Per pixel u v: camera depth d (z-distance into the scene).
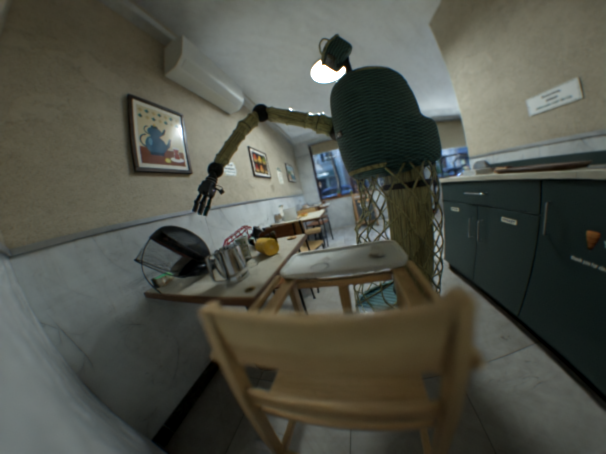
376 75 0.505
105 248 0.446
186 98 0.935
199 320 0.849
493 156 0.967
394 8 0.839
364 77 0.514
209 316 0.203
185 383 0.601
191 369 0.672
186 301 0.489
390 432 0.393
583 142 0.293
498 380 0.389
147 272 0.619
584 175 0.213
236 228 1.443
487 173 0.839
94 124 0.386
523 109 0.574
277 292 0.451
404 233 0.804
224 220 1.298
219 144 1.330
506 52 0.493
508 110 0.686
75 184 0.340
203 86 0.980
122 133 0.523
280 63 1.480
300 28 1.046
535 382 0.284
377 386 0.263
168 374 0.542
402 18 0.941
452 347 0.129
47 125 0.210
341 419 0.188
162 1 0.445
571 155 0.367
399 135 0.551
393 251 0.519
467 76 0.904
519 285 0.553
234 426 0.488
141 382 0.411
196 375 0.684
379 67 0.502
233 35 0.954
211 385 0.715
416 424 0.167
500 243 0.690
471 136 1.149
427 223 0.685
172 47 0.655
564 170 0.304
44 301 0.198
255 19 0.857
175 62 0.682
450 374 0.130
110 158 0.478
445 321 0.126
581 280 0.242
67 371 0.156
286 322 0.169
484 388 0.394
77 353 0.243
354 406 0.180
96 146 0.410
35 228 0.204
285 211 2.012
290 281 0.504
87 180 0.385
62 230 0.291
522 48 0.387
